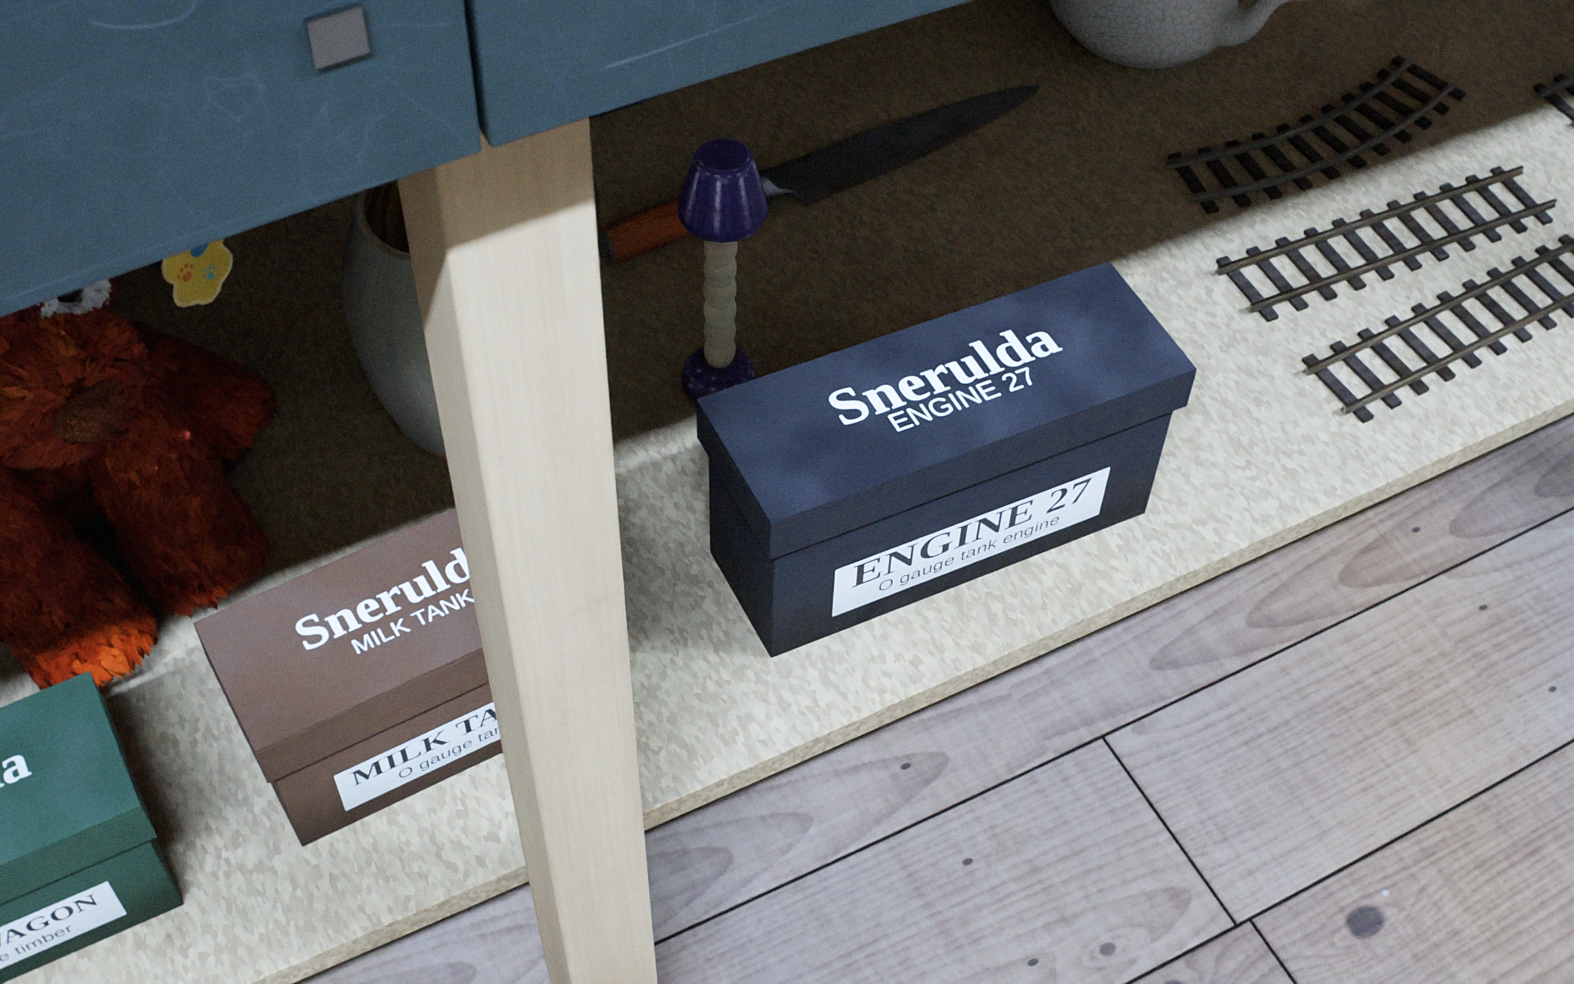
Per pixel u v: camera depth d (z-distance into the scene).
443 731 0.870
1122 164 1.184
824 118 1.200
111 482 0.898
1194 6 1.190
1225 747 1.137
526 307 0.527
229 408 0.958
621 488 1.013
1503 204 1.175
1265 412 1.062
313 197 0.411
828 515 0.869
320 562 0.977
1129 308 0.942
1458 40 1.283
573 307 0.536
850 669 0.948
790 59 1.235
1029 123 1.205
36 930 0.810
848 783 1.114
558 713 0.693
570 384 0.561
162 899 0.844
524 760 0.725
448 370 0.559
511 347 0.536
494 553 0.606
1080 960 1.050
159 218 0.394
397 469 1.016
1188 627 1.189
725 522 0.940
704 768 0.911
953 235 1.139
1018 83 1.229
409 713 0.838
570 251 0.519
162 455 0.899
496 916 1.054
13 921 0.797
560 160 0.491
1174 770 1.126
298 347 1.067
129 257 0.397
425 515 0.997
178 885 0.862
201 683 0.929
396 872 0.871
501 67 0.410
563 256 0.519
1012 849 1.091
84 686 0.811
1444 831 1.106
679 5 0.422
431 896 0.865
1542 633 1.196
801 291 1.105
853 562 0.917
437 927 1.048
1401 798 1.119
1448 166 1.199
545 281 0.523
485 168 0.481
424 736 0.864
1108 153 1.190
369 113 0.402
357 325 0.965
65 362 0.774
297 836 0.871
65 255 0.388
